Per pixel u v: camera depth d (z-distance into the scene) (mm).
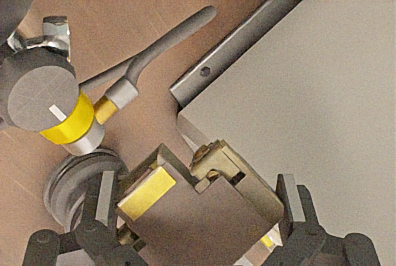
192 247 279
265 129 581
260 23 652
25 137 564
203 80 648
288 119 577
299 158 549
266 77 615
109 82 586
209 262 280
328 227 502
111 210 268
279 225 291
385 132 529
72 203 570
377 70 568
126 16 558
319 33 620
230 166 281
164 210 277
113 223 275
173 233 278
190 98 651
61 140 418
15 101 335
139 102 621
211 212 277
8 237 615
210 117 615
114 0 542
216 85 636
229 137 592
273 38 641
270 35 645
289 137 565
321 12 634
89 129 427
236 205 277
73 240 257
